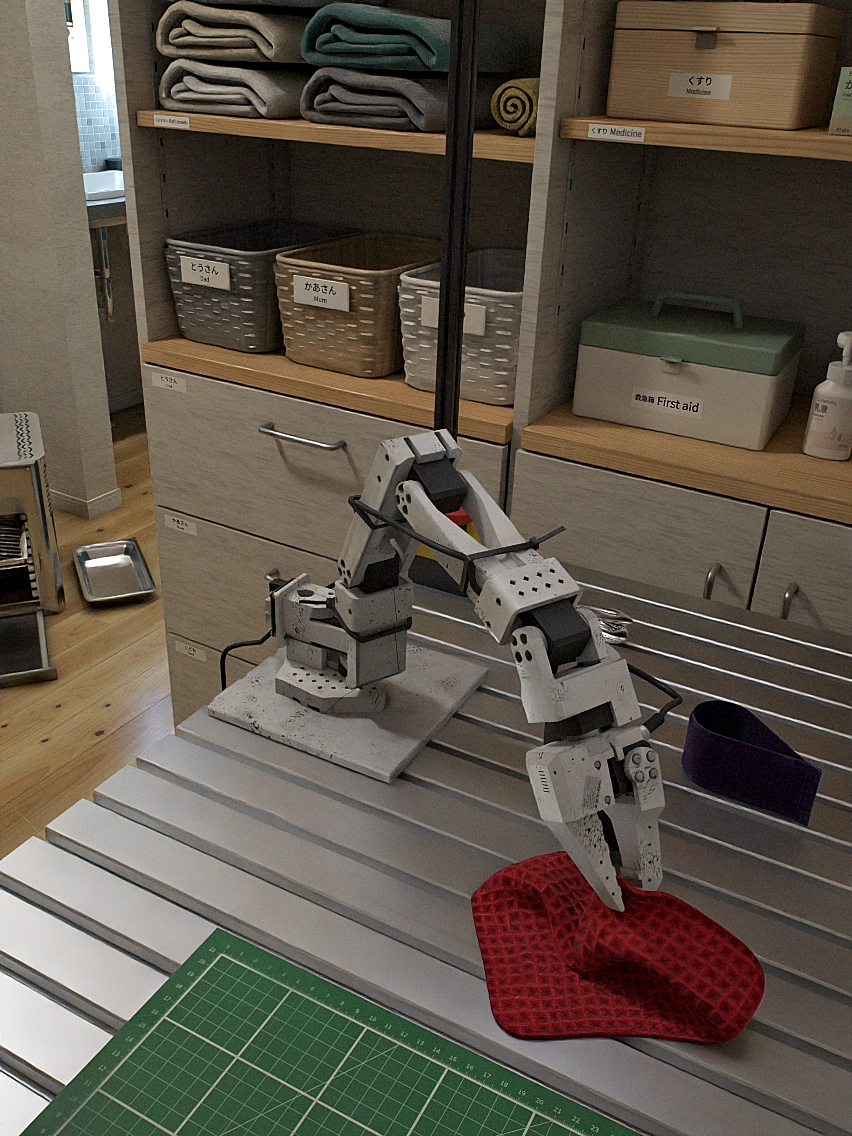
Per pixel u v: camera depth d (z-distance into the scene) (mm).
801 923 644
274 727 786
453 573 626
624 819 592
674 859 687
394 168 1666
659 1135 520
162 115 1421
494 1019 568
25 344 2869
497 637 596
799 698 867
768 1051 557
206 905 636
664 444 1255
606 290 1419
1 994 571
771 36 1072
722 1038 551
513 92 1241
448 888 657
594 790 569
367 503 694
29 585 2643
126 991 576
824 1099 532
